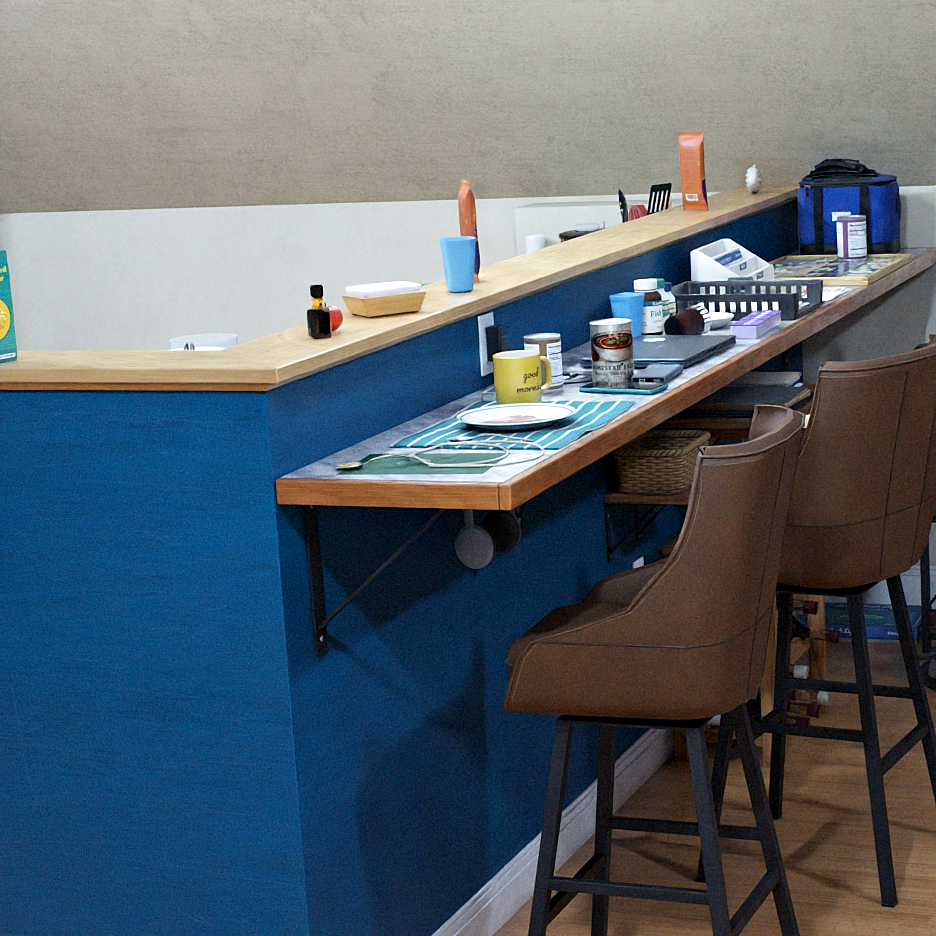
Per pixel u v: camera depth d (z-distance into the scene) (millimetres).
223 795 3747
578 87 6209
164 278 7268
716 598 3557
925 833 4822
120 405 3672
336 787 3820
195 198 7124
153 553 3705
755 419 3861
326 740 3782
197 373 3574
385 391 3967
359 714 3896
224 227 7149
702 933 4375
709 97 6130
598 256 4845
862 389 4248
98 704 3806
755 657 3733
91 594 3767
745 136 6254
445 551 4218
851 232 5951
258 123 6679
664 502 4950
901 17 5677
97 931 3901
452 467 3602
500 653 4473
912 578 6513
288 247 7077
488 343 4352
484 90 6308
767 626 3788
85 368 3653
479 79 6267
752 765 3918
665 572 3556
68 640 3803
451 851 4269
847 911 4436
